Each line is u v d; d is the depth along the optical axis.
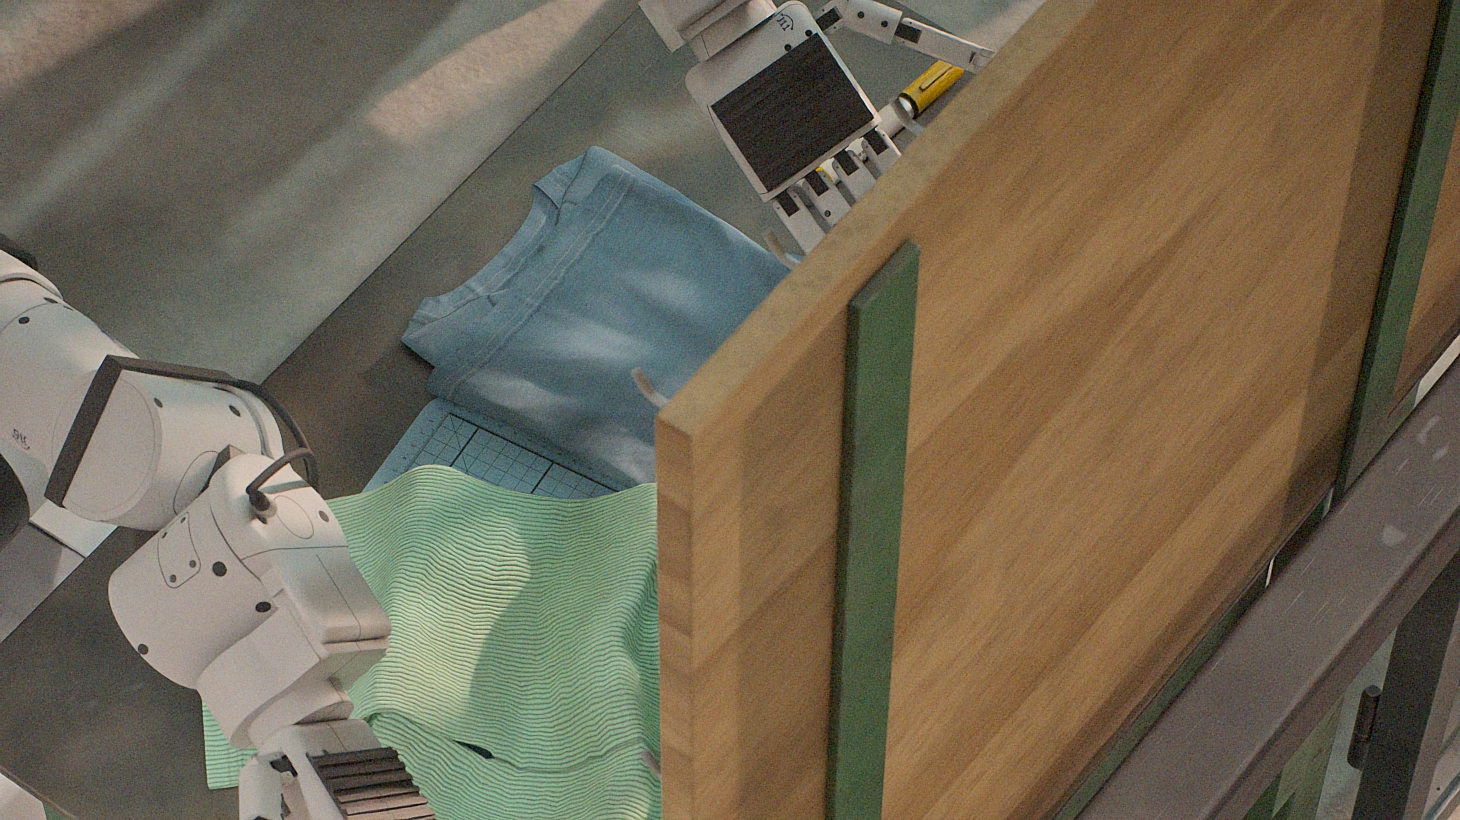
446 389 2.493
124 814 2.362
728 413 1.631
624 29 2.650
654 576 2.408
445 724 2.358
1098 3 1.726
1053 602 2.137
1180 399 2.130
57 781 2.372
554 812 2.354
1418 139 2.219
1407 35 2.116
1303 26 1.968
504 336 2.519
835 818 2.005
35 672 2.408
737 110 2.382
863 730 1.966
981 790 2.214
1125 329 1.992
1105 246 1.901
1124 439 2.087
